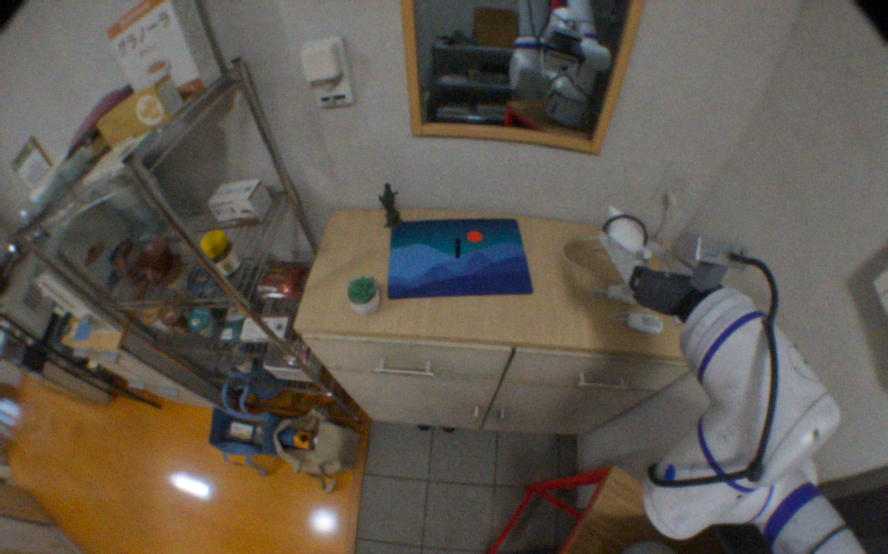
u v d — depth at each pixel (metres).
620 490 0.607
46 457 1.404
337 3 0.329
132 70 0.259
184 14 0.217
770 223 0.395
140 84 0.295
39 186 0.248
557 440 1.498
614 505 0.596
